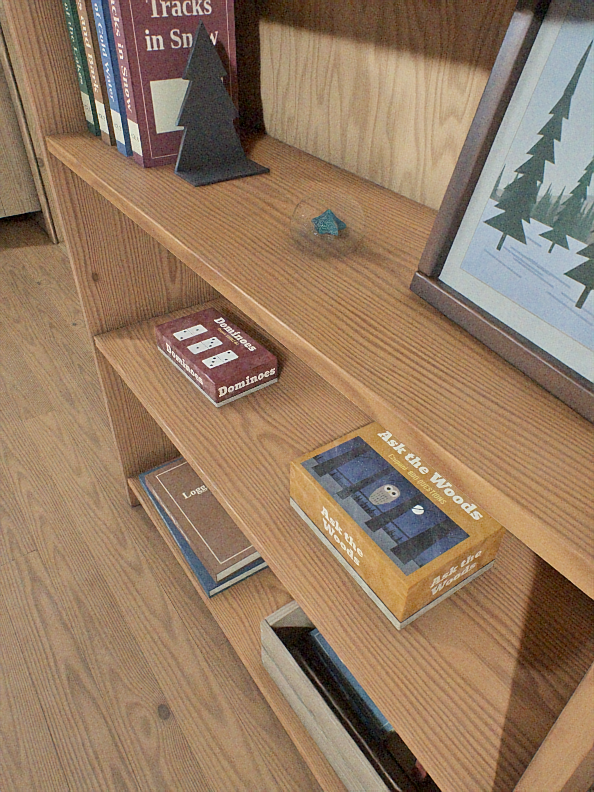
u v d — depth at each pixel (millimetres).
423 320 458
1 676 1003
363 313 465
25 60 759
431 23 565
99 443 1444
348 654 581
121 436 1166
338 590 636
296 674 805
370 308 471
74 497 1308
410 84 608
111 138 781
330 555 671
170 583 1144
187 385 911
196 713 960
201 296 1101
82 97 808
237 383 869
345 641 592
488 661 580
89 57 737
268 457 792
